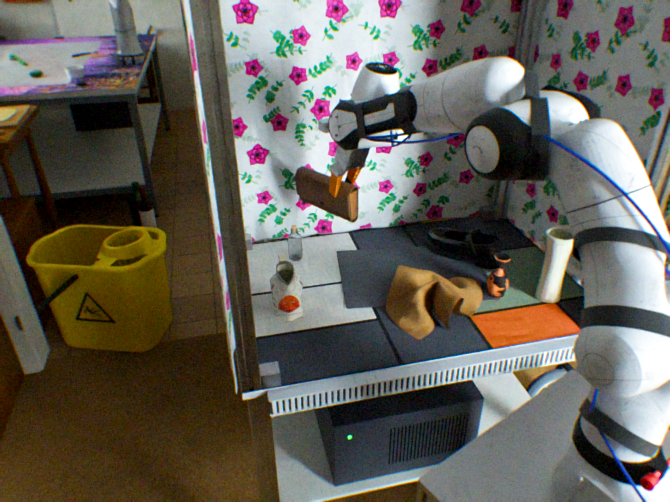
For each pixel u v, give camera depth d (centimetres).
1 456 181.4
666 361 66.3
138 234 218.0
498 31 146.9
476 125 77.7
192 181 376.6
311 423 162.3
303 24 134.3
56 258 226.5
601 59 124.4
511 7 144.4
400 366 115.9
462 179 167.7
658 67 109.3
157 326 225.7
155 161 409.2
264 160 150.3
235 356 222.6
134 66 334.3
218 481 172.5
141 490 170.0
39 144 374.5
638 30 113.1
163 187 368.1
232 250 93.6
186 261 286.3
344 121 107.1
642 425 75.8
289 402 109.7
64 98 285.2
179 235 310.5
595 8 124.5
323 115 147.5
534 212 158.9
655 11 108.4
